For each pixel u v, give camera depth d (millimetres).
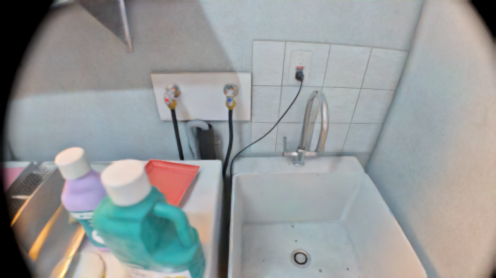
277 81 799
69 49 666
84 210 407
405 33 718
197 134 911
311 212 1064
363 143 996
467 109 540
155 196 348
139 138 902
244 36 703
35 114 789
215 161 800
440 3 582
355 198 1003
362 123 933
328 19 685
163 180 699
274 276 878
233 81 773
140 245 339
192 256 397
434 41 635
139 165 323
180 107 817
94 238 462
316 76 797
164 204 350
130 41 677
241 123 895
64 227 540
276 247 983
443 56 607
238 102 822
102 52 689
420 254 712
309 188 975
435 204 659
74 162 359
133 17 637
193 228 437
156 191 357
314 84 815
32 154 902
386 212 785
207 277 478
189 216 604
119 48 688
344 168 957
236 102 821
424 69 691
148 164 731
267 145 966
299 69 772
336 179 957
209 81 767
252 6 651
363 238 920
